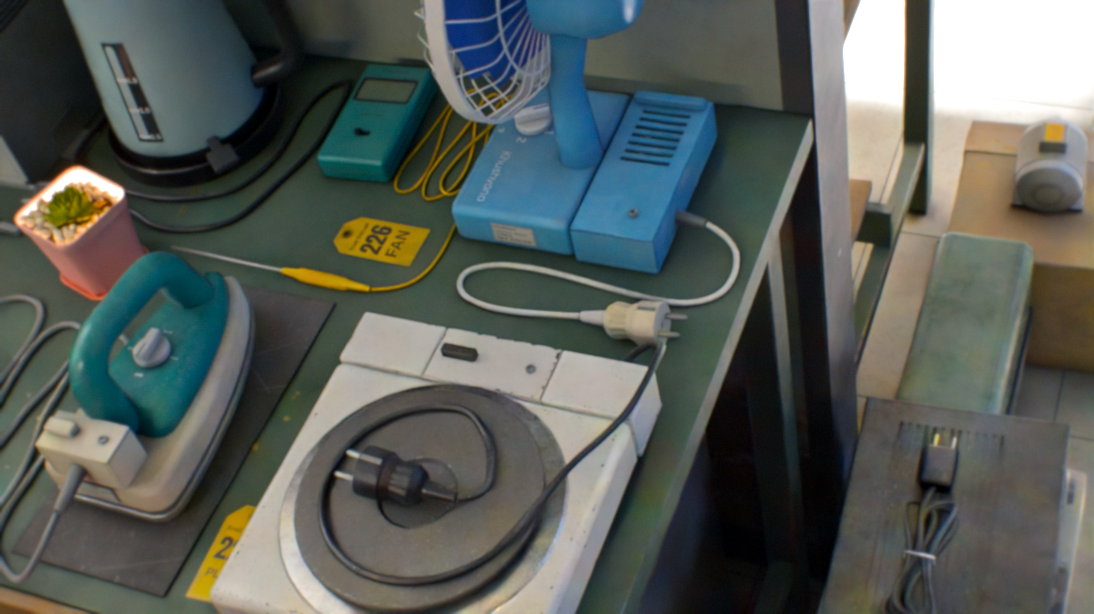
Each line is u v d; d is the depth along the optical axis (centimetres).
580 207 124.5
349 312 127.9
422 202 135.2
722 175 130.2
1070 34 255.6
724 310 120.1
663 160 126.3
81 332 110.1
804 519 186.4
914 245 231.2
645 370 109.7
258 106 143.8
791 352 161.3
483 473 104.6
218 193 140.6
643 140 128.4
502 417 107.6
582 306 123.3
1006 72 252.5
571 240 125.0
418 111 141.2
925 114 218.7
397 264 130.6
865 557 153.7
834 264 152.9
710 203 128.3
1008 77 251.6
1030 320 196.0
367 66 145.2
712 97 136.6
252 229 137.2
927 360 178.3
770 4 125.7
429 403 109.0
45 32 144.6
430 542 101.7
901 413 164.5
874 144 247.2
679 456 111.7
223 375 119.0
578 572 101.3
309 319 127.8
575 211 124.7
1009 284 183.5
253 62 143.8
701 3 128.5
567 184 126.5
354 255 132.2
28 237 142.4
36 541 117.6
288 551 104.9
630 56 136.6
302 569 103.7
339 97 147.4
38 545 110.3
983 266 186.1
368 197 137.0
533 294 125.2
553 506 103.2
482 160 130.5
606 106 132.1
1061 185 195.1
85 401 110.7
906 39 209.5
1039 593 147.4
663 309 117.8
